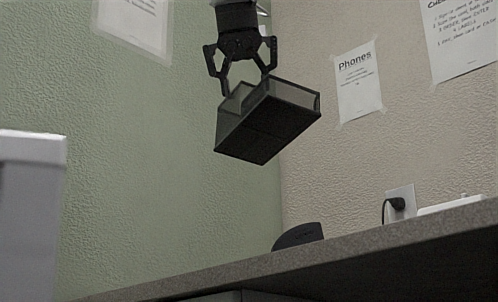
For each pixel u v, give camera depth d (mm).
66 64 1398
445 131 1490
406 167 1543
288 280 879
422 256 760
